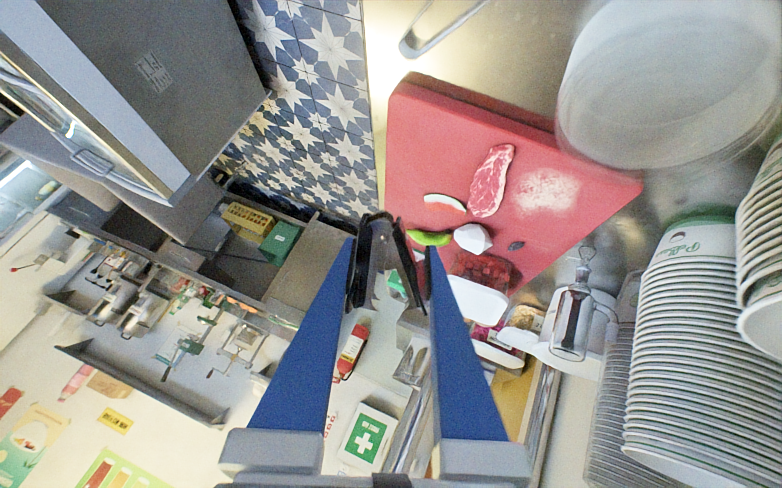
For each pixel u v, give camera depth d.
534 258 0.551
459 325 0.155
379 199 0.640
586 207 0.408
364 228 0.172
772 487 0.249
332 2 1.183
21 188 2.973
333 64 1.416
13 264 2.629
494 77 0.340
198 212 2.261
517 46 0.305
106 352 2.817
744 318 0.233
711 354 0.296
